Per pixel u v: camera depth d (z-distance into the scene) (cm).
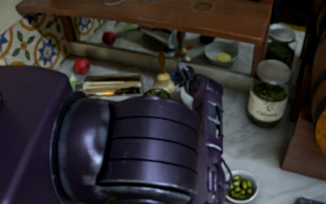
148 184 23.9
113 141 26.2
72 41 130.1
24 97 26.3
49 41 121.1
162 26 79.6
